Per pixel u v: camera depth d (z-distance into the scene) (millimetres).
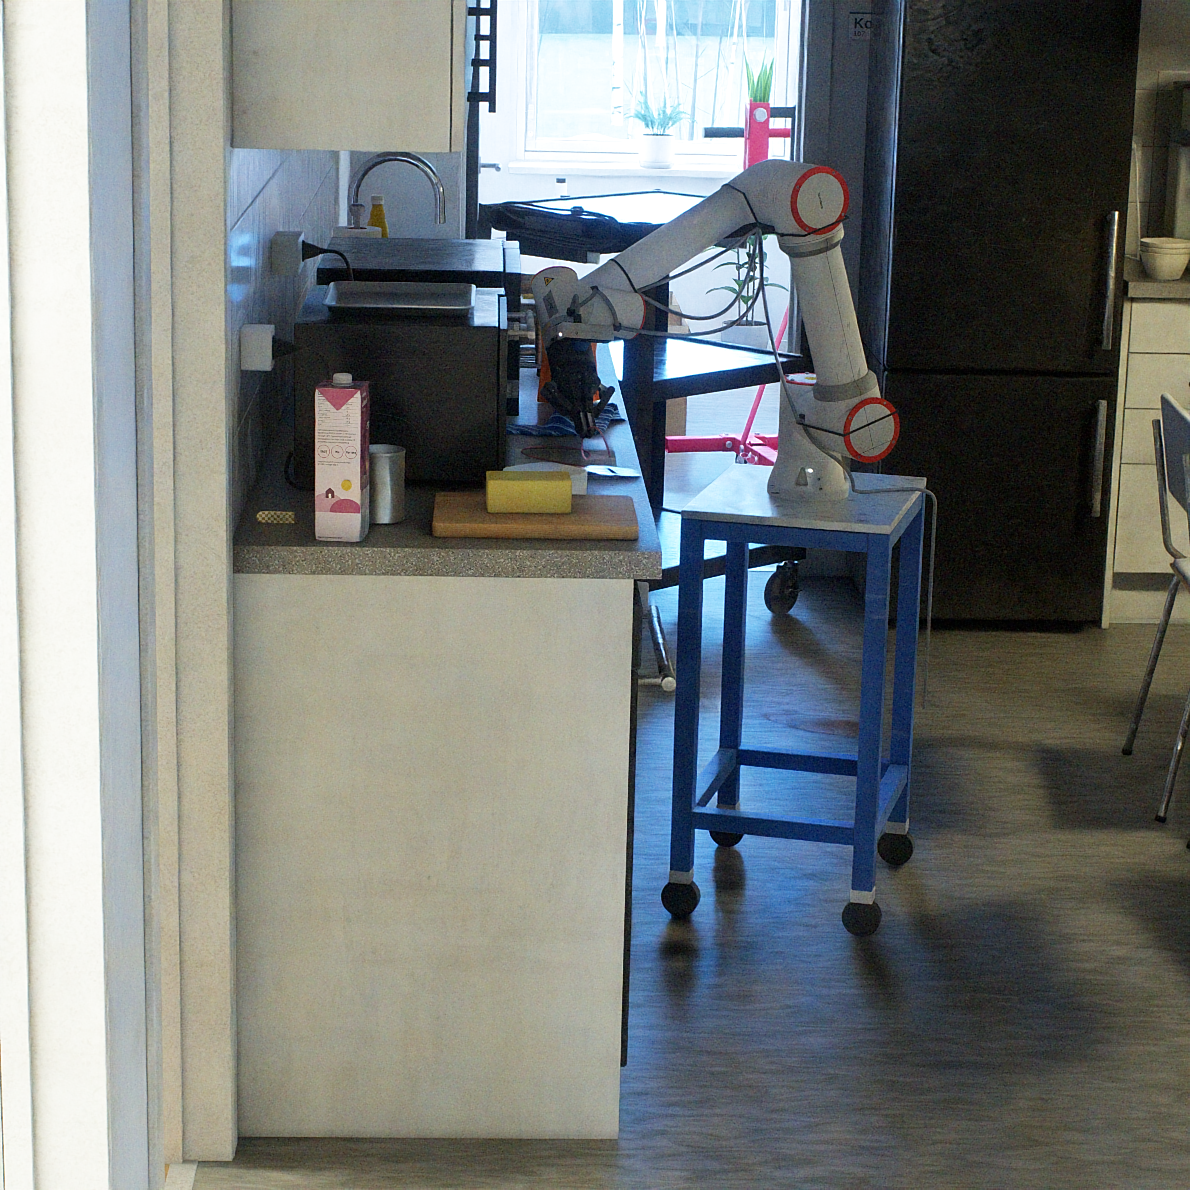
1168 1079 4518
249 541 4040
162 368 3848
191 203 3807
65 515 2583
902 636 5377
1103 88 6906
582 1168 4154
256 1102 4218
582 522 4111
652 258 4863
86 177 2509
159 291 3823
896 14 6960
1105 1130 4324
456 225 7548
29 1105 2709
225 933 4062
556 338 4652
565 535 4094
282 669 4057
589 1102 4237
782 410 5109
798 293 4904
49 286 2531
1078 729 6429
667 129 11402
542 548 4040
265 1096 4216
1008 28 6863
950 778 6047
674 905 5187
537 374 5472
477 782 4109
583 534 4095
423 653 4059
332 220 6565
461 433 4389
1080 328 7049
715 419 10133
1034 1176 4162
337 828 4118
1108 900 5327
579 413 4594
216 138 3787
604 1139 4253
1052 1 6851
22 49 2480
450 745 4094
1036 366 7068
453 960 4174
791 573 7372
